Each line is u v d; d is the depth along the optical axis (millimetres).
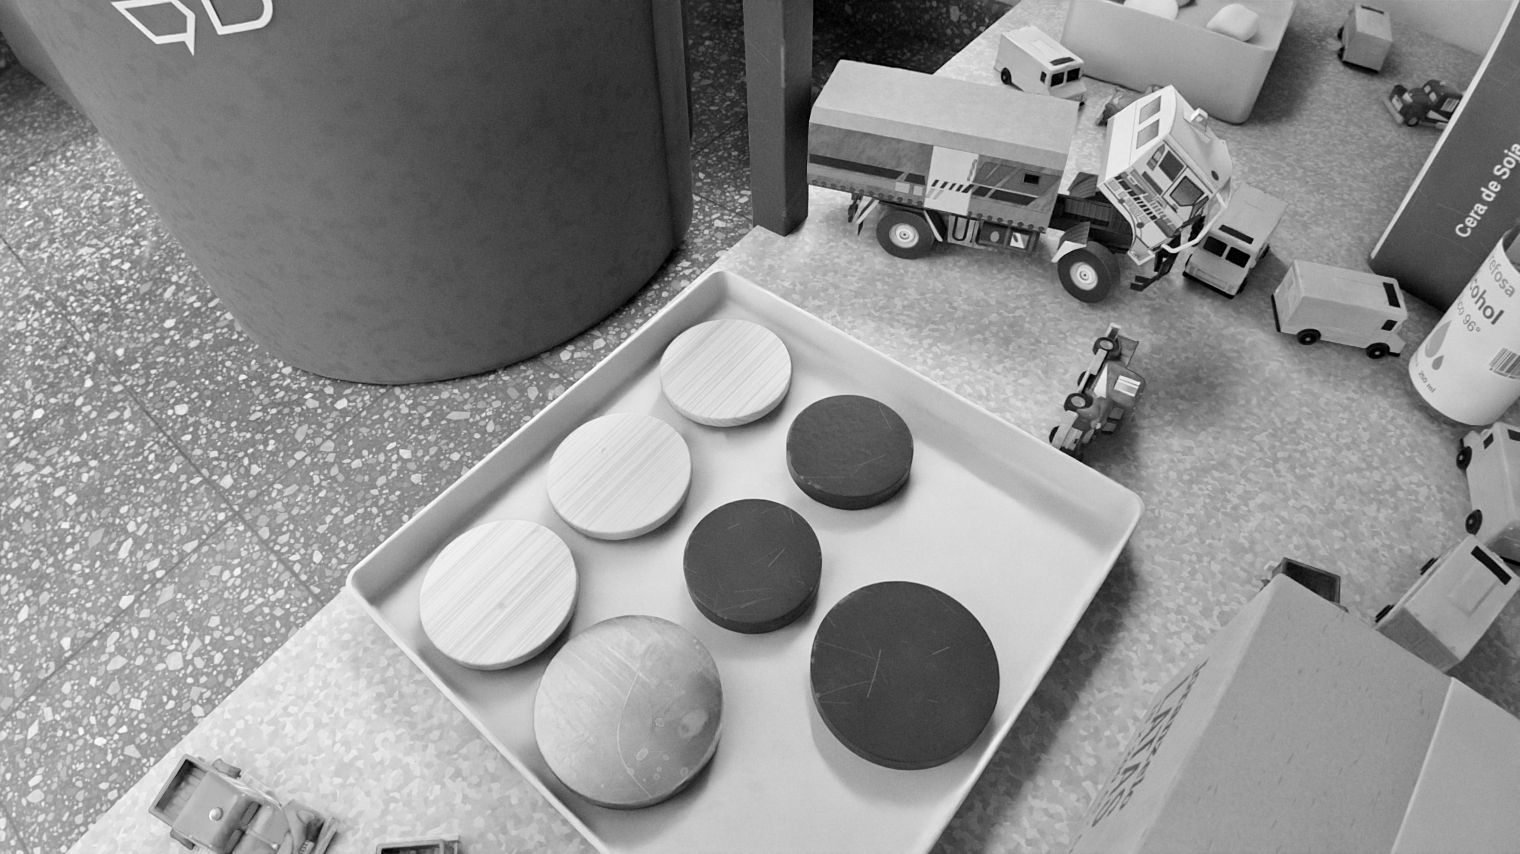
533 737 366
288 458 773
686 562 401
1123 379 436
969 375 488
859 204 554
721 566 399
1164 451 449
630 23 674
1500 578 350
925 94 499
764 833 338
